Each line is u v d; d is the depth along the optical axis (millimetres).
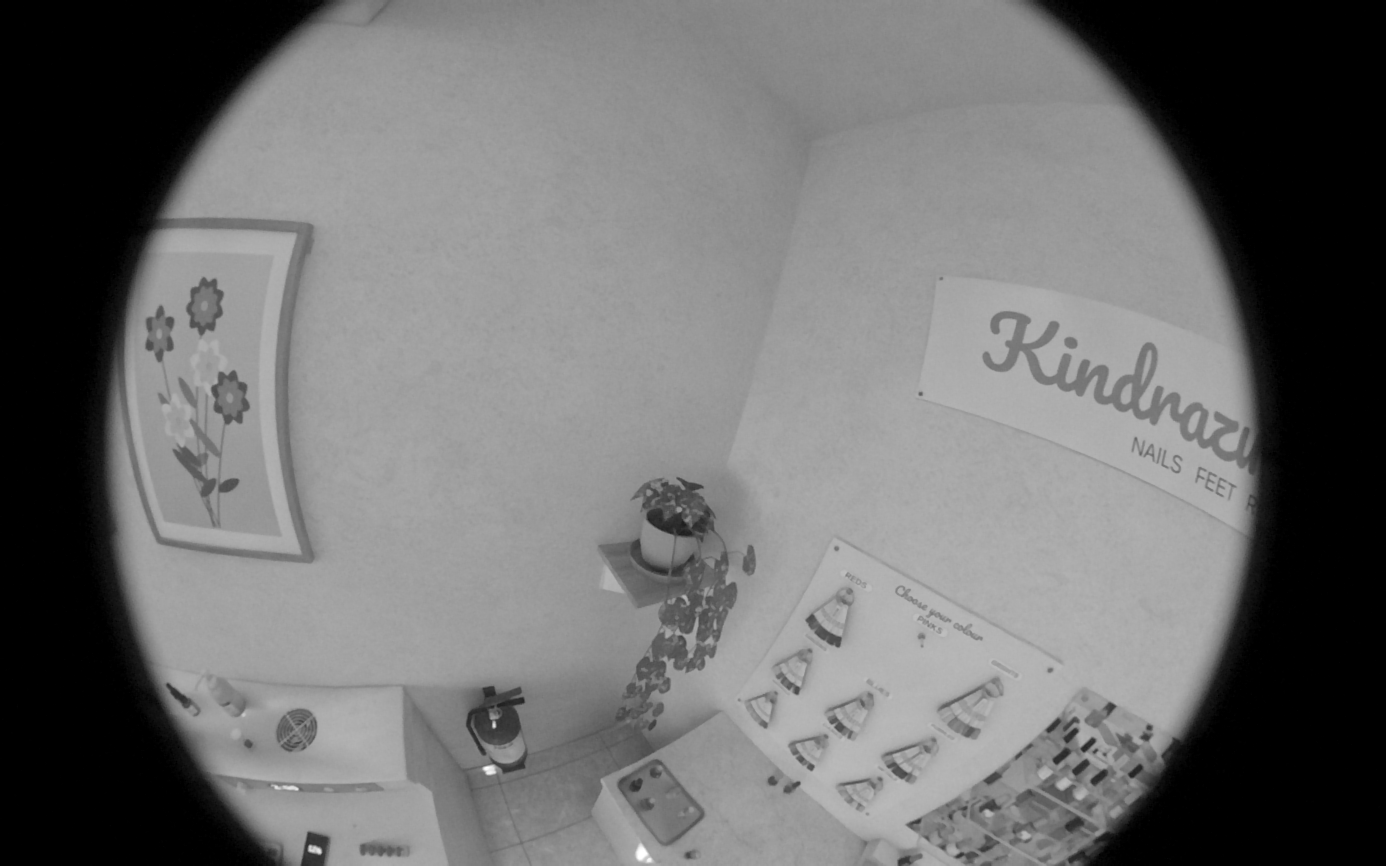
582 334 481
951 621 340
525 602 587
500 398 431
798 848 277
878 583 471
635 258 479
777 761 549
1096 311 145
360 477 301
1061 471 229
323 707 200
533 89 214
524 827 479
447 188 239
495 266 344
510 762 512
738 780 494
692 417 713
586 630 745
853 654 476
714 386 722
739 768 534
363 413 284
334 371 233
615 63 244
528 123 249
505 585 541
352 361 250
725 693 753
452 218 268
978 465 357
